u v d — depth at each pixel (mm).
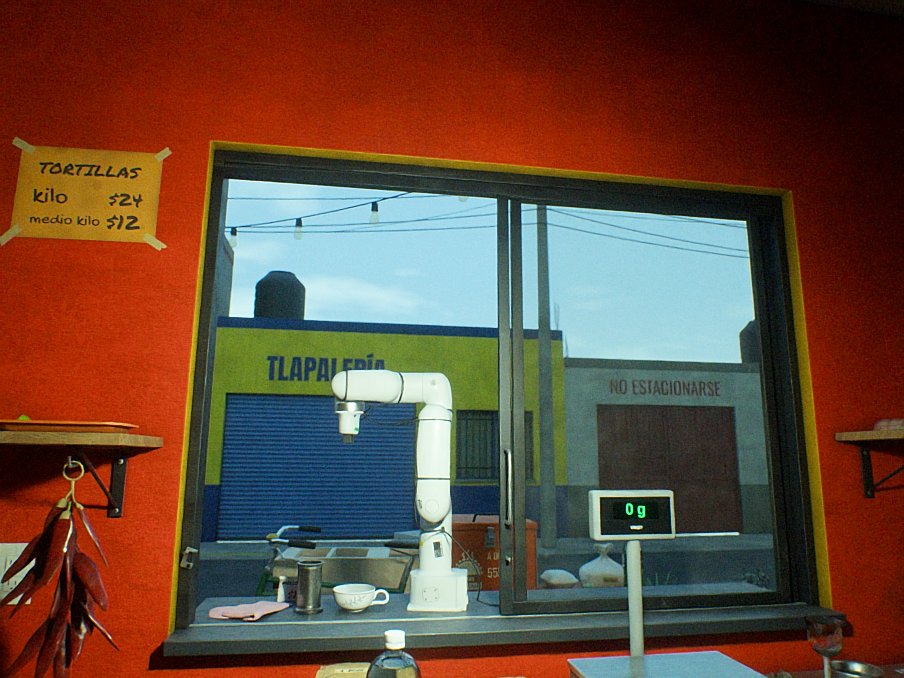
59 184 1355
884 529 1528
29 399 1266
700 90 1682
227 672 1232
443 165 1550
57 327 1301
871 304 1645
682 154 1634
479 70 1581
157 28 1461
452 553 2759
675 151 1632
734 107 1690
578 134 1593
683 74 1683
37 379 1276
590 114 1610
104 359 1305
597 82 1632
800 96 1735
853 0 1795
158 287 1351
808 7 1803
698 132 1655
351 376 1544
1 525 1214
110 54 1430
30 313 1297
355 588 1513
